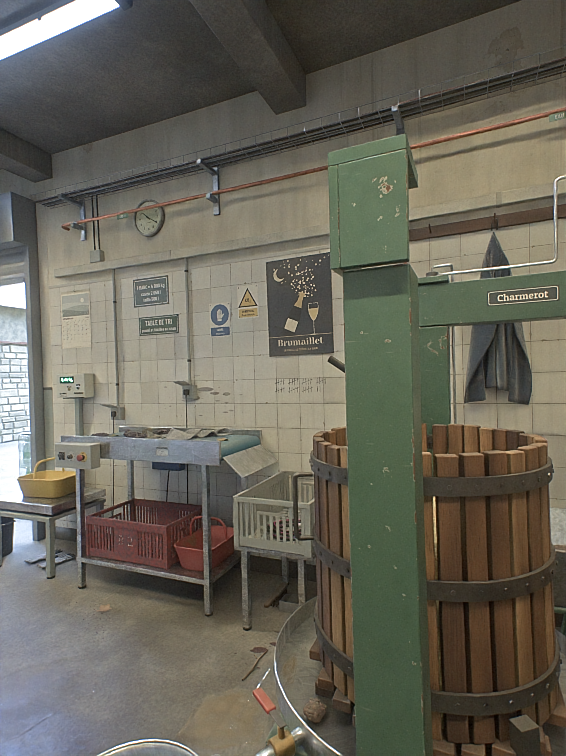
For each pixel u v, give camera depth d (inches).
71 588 104.60
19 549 130.26
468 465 33.30
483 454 34.01
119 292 125.83
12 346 374.23
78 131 122.96
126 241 124.58
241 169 109.46
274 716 35.95
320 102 100.98
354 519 26.01
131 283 124.02
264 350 107.78
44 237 137.21
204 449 88.93
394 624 25.21
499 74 86.55
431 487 33.33
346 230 25.05
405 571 24.90
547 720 36.65
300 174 99.85
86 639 84.04
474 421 89.17
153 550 97.25
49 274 136.98
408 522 24.77
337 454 38.33
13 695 70.31
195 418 116.34
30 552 127.63
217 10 75.70
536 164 84.28
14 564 119.77
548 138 83.48
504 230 86.41
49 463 138.48
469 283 57.56
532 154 84.52
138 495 124.56
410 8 85.29
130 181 116.21
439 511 33.52
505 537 33.80
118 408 124.22
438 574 34.15
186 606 94.35
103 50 93.74
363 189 24.62
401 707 25.17
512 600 34.35
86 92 106.82
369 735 25.95
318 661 46.38
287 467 105.94
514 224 85.13
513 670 33.95
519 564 34.25
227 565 96.86
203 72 100.55
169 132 117.84
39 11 83.38
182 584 104.35
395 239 23.97
